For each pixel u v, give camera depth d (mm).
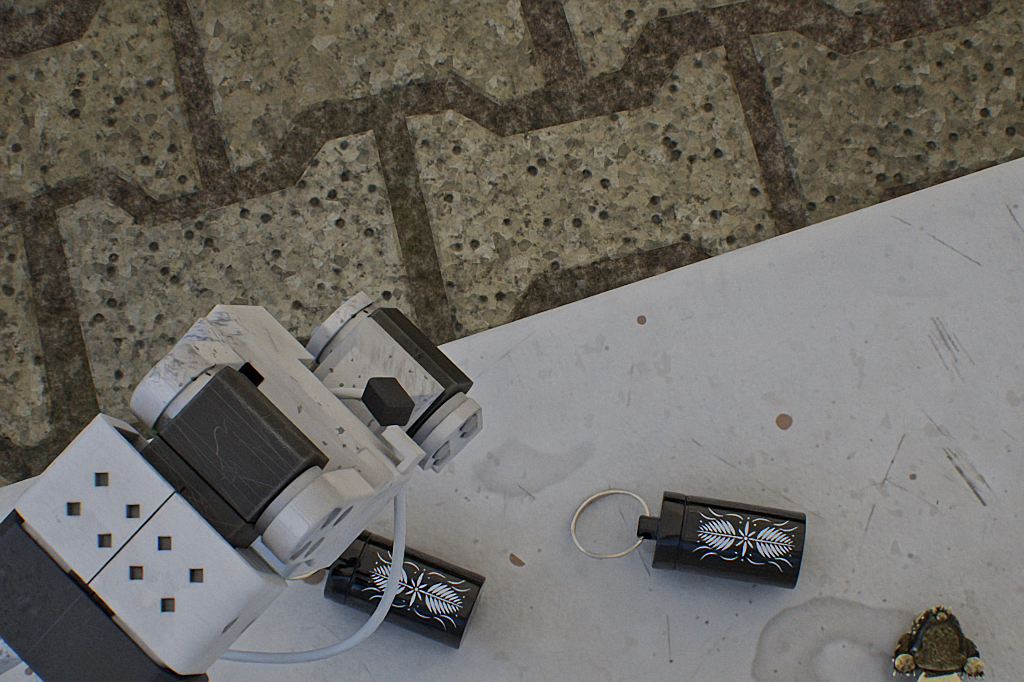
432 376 643
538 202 1618
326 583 805
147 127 1628
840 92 1634
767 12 1647
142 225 1616
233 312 609
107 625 561
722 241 1613
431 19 1643
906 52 1639
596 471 834
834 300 846
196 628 557
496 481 833
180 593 558
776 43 1640
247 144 1626
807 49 1640
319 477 569
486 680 820
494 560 828
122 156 1624
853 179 1622
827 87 1634
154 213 1618
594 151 1625
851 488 833
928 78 1636
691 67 1637
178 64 1639
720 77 1636
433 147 1625
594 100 1634
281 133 1627
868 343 843
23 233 1615
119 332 1601
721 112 1631
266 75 1635
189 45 1642
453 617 800
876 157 1625
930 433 837
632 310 845
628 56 1640
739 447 836
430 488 833
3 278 1607
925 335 844
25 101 1631
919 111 1631
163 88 1633
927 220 852
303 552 573
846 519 831
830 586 827
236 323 603
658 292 848
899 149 1626
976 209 853
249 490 564
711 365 841
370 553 804
